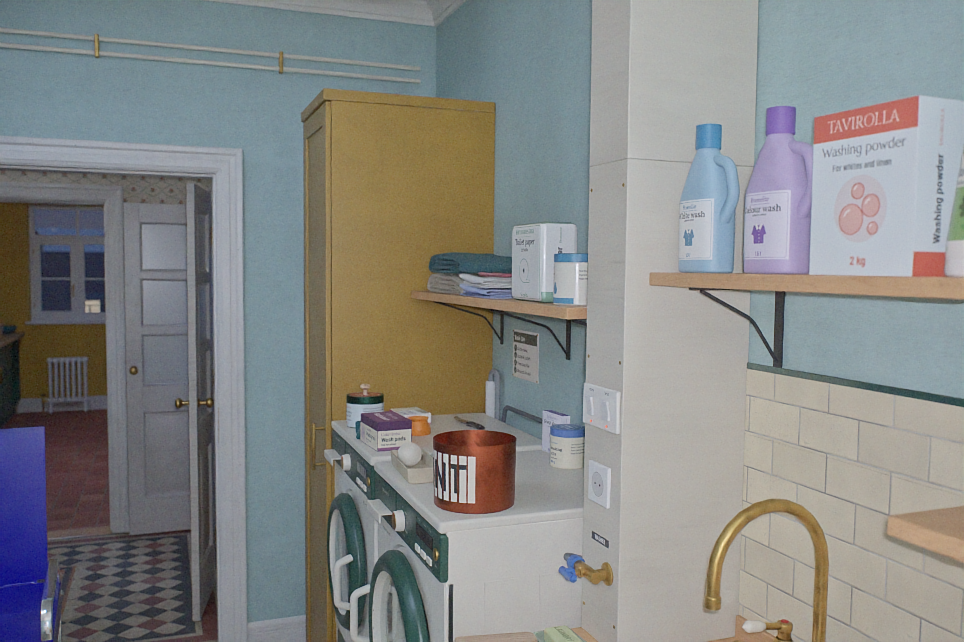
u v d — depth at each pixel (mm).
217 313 3525
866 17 1470
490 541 1828
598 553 1782
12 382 9489
